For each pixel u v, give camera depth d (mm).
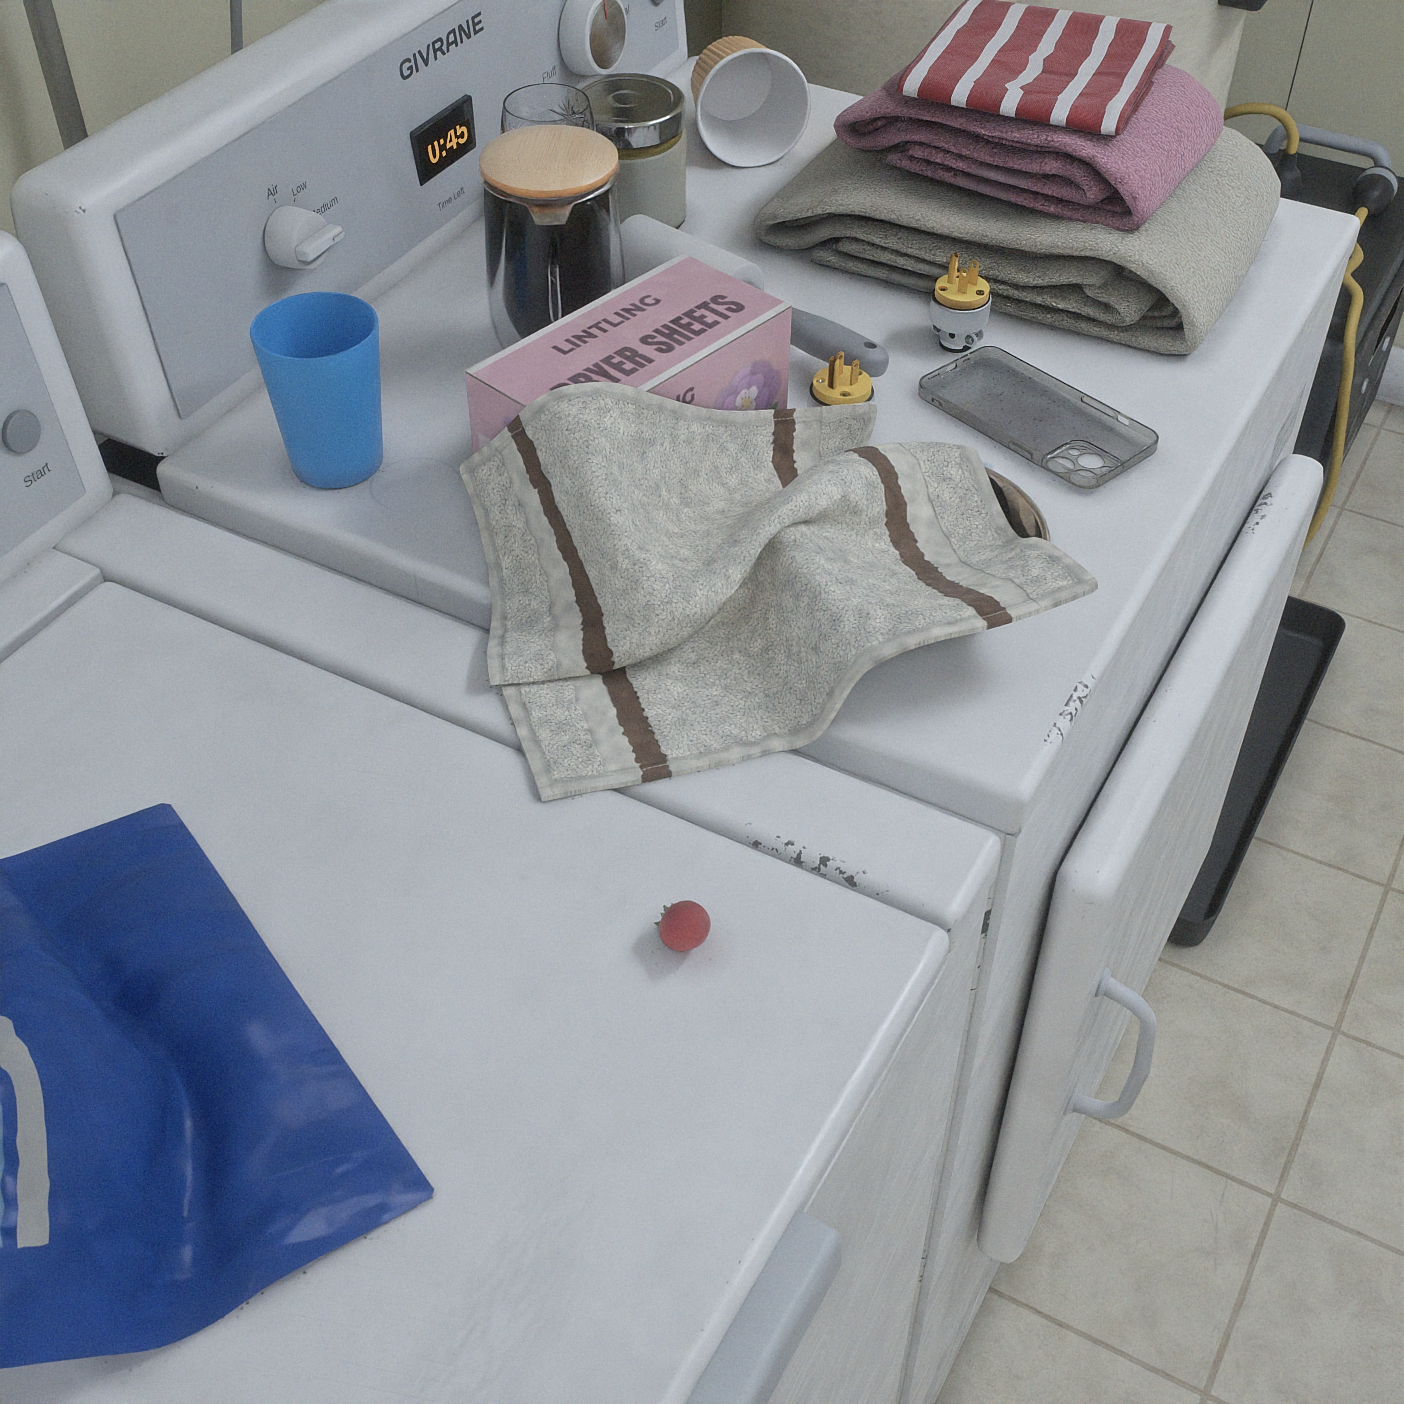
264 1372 667
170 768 895
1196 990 1927
